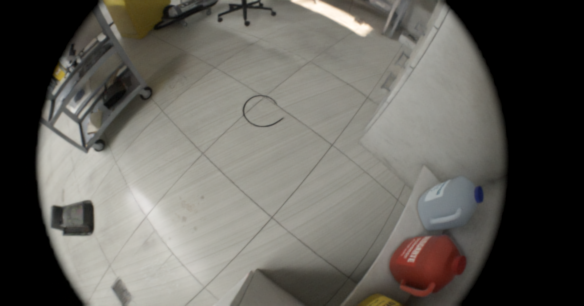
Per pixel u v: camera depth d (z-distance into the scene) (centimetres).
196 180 83.1
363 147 88.1
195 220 76.4
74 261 60.0
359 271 67.0
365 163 85.3
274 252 71.7
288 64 110.2
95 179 82.8
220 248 72.2
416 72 39.9
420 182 59.1
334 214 77.0
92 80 124.2
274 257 70.9
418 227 52.8
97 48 64.9
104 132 95.6
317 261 69.9
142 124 95.9
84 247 65.6
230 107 97.6
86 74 51.0
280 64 110.2
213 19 141.3
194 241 72.9
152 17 133.8
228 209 78.4
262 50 116.4
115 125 97.1
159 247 71.0
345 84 104.2
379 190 80.3
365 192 80.2
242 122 93.9
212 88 103.4
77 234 67.9
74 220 65.0
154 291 62.2
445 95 36.2
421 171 60.8
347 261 69.2
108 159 87.8
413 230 52.6
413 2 103.1
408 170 72.6
